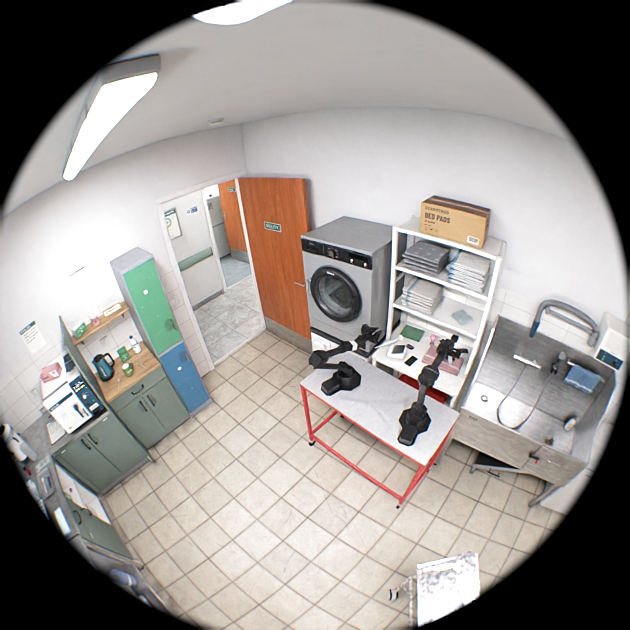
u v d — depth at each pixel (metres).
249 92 0.794
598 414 1.213
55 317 1.863
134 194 2.110
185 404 2.837
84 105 0.286
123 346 2.452
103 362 2.191
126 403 2.237
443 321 1.930
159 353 2.423
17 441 1.295
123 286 2.066
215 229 5.886
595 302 1.210
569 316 1.426
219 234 6.012
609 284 1.067
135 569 1.360
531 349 1.760
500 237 1.611
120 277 1.995
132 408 2.302
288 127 2.268
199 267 4.515
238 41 0.278
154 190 2.247
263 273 3.449
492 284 1.517
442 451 2.124
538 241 1.407
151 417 2.501
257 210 2.934
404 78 0.614
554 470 1.280
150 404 2.456
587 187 0.933
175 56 0.270
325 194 2.453
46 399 1.511
